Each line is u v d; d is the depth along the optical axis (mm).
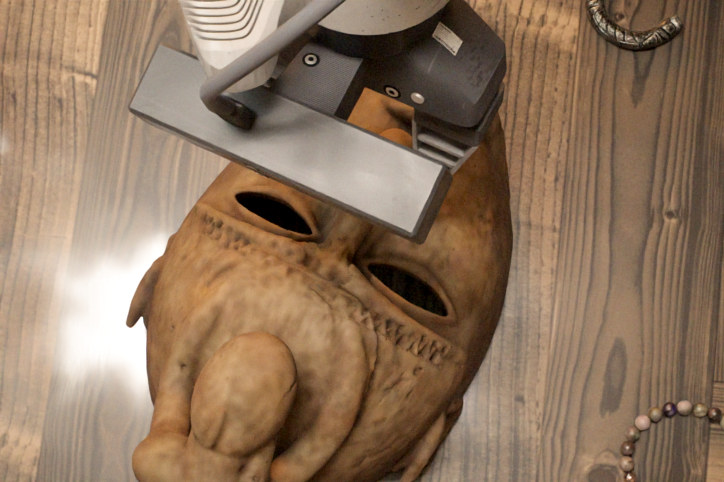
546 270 781
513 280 780
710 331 774
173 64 554
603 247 783
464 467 763
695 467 761
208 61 507
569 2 808
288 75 552
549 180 790
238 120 529
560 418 767
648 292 778
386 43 550
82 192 793
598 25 797
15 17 812
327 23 530
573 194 789
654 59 802
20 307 782
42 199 793
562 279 780
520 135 795
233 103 526
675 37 804
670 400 767
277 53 476
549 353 773
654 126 795
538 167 792
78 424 770
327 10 461
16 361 777
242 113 529
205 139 547
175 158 796
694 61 801
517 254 783
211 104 508
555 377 771
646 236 784
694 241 783
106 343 778
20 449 769
